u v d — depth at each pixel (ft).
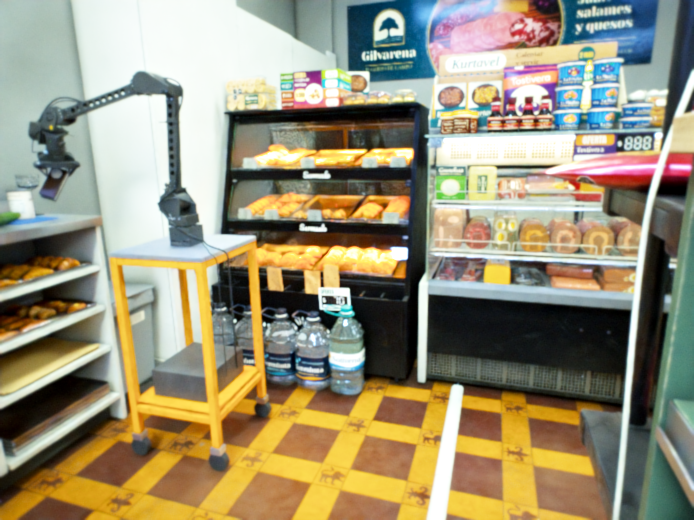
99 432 5.862
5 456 4.842
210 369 4.811
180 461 5.286
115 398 5.999
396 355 6.777
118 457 5.378
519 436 5.623
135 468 5.185
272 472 5.077
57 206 6.299
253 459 5.297
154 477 5.035
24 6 5.723
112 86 6.427
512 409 6.201
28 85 5.824
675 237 1.573
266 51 9.261
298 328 7.203
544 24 11.371
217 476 5.032
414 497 4.674
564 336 6.160
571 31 11.228
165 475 5.063
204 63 7.338
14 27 5.620
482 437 5.617
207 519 4.445
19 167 5.769
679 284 1.445
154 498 4.729
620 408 6.168
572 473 4.971
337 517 4.439
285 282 7.384
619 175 1.967
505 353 6.464
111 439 5.720
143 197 6.687
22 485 4.946
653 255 2.535
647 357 2.650
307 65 11.239
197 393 5.166
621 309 5.865
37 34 5.902
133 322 6.561
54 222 5.070
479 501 4.604
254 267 5.634
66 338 6.159
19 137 5.749
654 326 2.605
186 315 6.095
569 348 6.175
